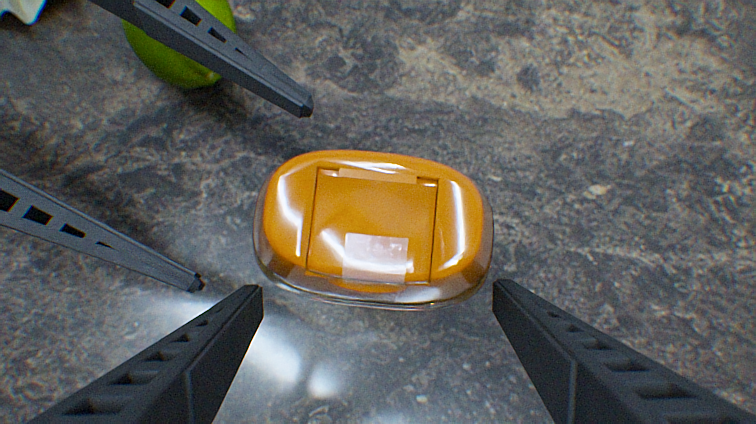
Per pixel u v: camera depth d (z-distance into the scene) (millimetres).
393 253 87
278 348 253
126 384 79
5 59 286
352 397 249
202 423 86
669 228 288
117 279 256
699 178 299
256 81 142
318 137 287
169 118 284
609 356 82
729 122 312
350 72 301
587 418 78
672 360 266
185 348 89
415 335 260
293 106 146
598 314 270
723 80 320
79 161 272
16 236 259
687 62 322
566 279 275
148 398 70
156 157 276
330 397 248
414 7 318
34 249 257
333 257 87
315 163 89
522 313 108
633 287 276
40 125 277
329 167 90
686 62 322
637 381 73
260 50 301
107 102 284
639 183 295
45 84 284
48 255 257
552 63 314
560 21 324
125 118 282
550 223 283
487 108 301
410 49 309
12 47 289
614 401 69
